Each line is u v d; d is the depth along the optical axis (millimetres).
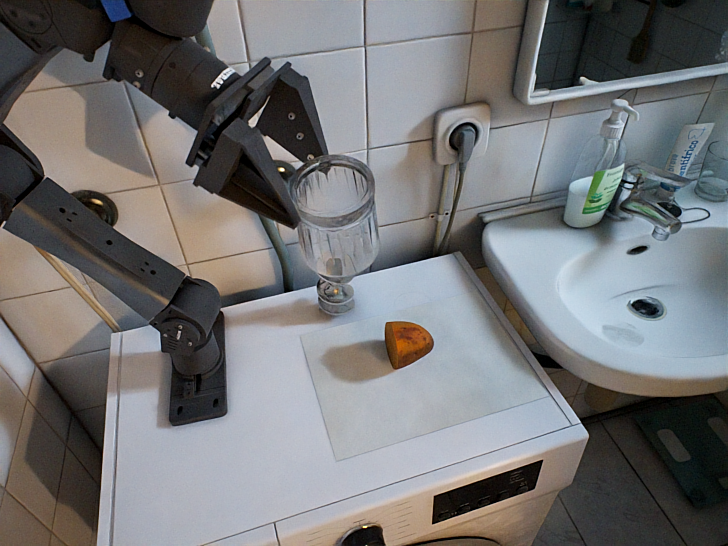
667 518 1379
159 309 625
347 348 763
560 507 1409
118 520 591
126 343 787
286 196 437
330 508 593
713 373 661
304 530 579
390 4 644
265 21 619
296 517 587
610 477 1465
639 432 1564
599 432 1568
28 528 752
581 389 1466
